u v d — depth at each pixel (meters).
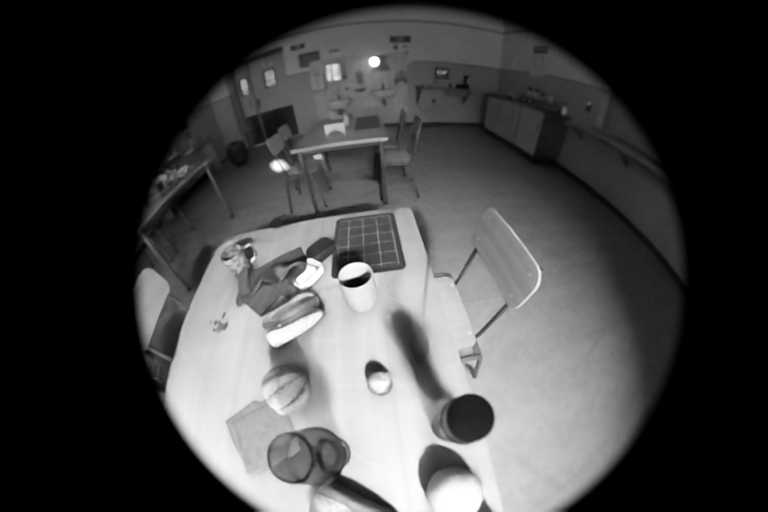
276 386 0.324
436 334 0.490
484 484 0.290
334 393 0.402
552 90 2.470
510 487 0.673
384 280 0.594
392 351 0.463
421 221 1.853
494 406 0.920
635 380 0.900
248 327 0.491
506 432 0.838
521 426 0.848
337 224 0.762
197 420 0.321
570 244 1.685
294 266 0.592
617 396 0.865
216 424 0.327
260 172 2.873
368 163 2.775
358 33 2.686
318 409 0.379
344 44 2.814
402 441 0.347
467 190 2.241
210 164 3.075
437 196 2.143
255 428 0.333
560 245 1.672
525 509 0.593
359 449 0.335
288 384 0.335
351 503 0.247
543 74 2.480
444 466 0.316
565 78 2.116
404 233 0.727
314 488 0.280
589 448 0.723
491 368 1.043
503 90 3.671
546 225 1.855
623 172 1.848
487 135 3.946
